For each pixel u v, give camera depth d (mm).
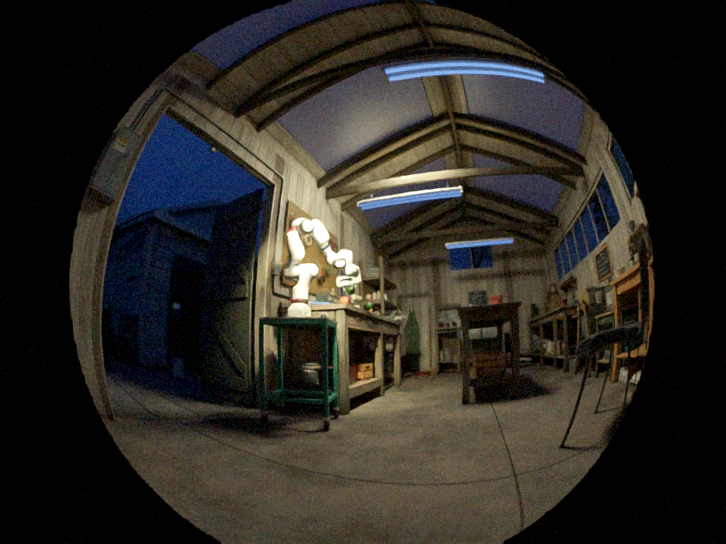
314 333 3037
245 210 2552
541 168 2639
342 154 3175
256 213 2507
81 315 665
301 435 1495
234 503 562
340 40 1633
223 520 417
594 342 780
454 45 1697
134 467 377
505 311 2249
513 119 2521
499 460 891
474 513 515
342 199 3931
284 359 2377
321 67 1895
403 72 1404
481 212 5450
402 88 2472
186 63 1058
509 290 5308
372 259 5171
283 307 2463
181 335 4282
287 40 1443
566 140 2221
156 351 3659
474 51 1237
